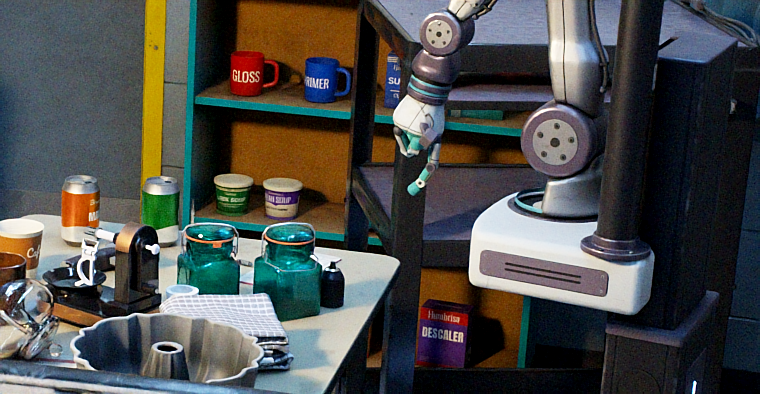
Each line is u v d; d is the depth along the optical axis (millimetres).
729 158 3675
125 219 5396
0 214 5452
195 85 4628
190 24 4573
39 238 3137
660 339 2580
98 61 5273
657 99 2513
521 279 2573
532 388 4288
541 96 3595
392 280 3260
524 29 3734
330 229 4667
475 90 3623
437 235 3738
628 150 2468
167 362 2598
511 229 2602
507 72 3781
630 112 2453
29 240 3121
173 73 4922
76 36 5263
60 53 5284
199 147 4733
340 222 4726
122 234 2899
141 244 2892
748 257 4670
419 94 2729
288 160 4889
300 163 4883
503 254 2575
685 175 2522
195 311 2839
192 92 4621
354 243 4264
